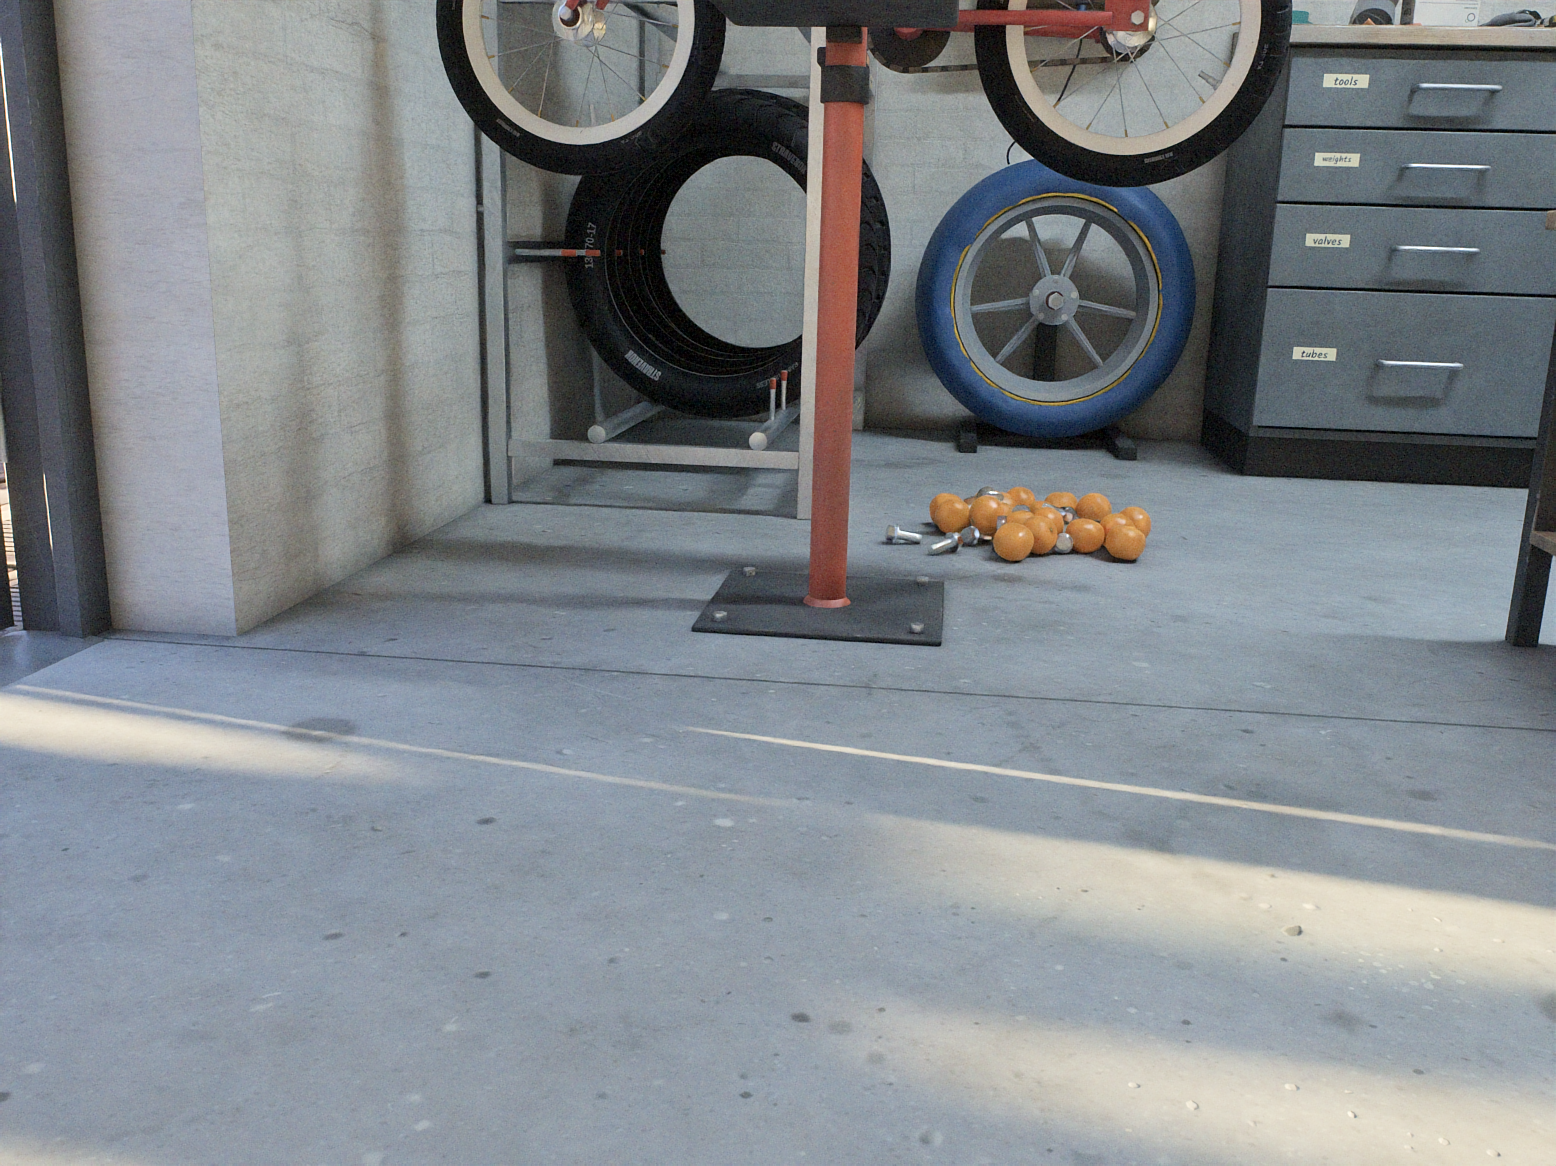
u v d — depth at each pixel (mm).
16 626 1587
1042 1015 839
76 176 1467
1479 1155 715
